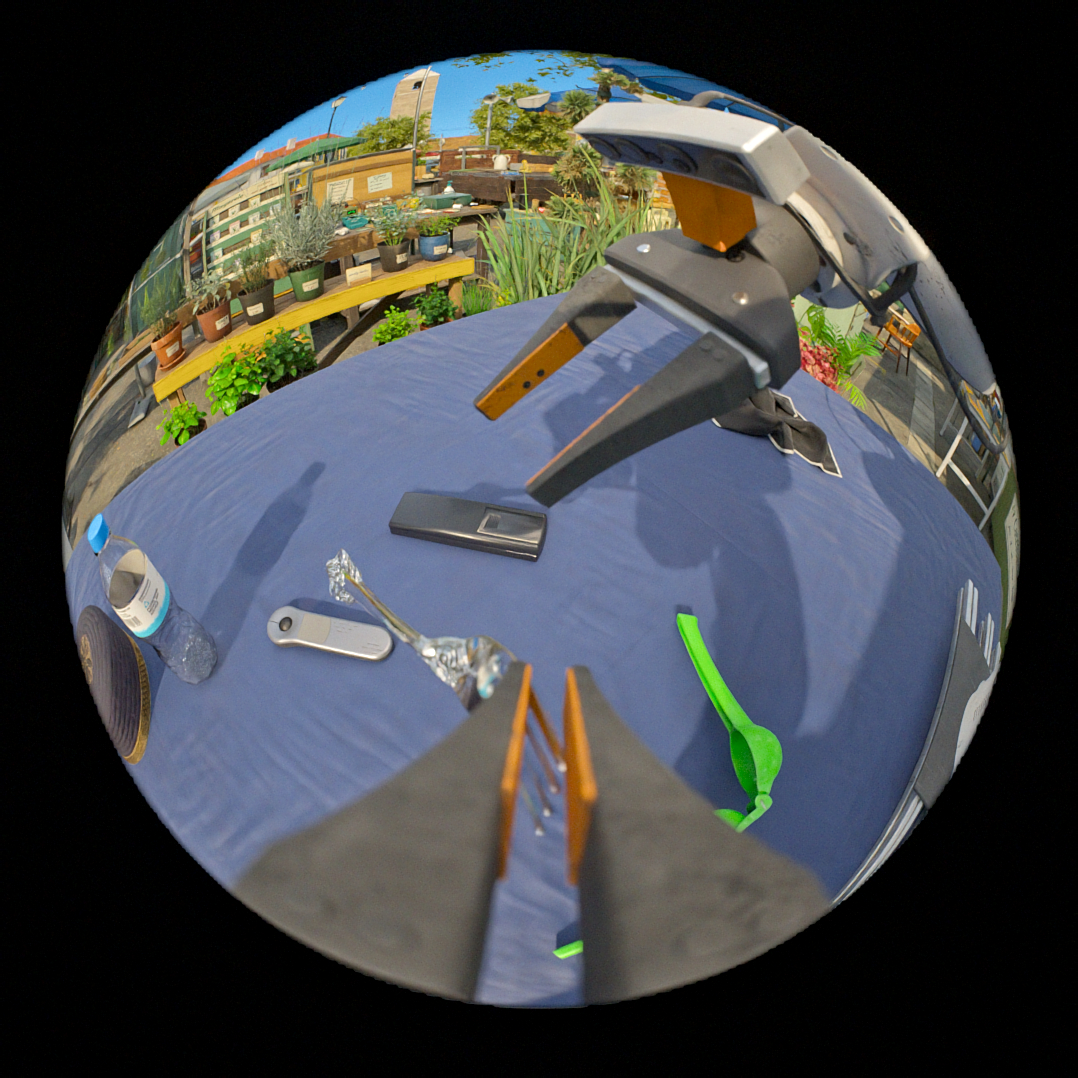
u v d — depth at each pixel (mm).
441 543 440
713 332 127
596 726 61
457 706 338
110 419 2014
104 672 202
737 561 459
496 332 759
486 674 120
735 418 615
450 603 400
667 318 155
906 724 323
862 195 67
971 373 109
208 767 256
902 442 2488
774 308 115
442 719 330
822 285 136
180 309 780
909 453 688
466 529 429
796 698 355
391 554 429
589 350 738
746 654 386
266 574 396
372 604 166
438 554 434
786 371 124
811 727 335
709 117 69
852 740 321
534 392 632
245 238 1582
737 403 134
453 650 132
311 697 325
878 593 443
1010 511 1434
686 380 127
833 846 245
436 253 1309
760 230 118
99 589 331
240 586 383
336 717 317
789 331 112
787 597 432
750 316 118
